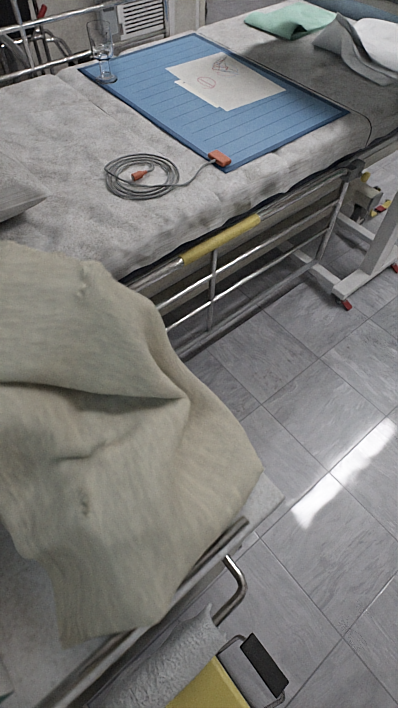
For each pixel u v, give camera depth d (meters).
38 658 0.349
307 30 1.498
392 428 1.351
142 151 1.071
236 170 1.028
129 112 1.180
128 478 0.332
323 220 1.938
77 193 0.967
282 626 1.044
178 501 0.339
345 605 1.071
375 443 1.321
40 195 0.839
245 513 0.416
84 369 0.361
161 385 0.387
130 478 0.331
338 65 1.374
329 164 1.189
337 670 0.996
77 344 0.347
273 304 1.642
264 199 1.092
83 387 0.372
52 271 0.343
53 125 1.136
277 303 1.646
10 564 0.388
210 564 0.390
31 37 1.923
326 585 1.096
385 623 1.051
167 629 1.036
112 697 0.431
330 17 1.586
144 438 0.356
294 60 1.388
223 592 1.083
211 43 1.450
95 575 0.339
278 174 1.060
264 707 0.908
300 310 1.627
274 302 1.648
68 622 0.359
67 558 0.364
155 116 1.164
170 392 0.400
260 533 1.165
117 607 0.321
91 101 1.233
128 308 0.361
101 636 0.358
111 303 0.350
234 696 0.632
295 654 1.012
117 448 0.351
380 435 1.337
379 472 1.269
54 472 0.355
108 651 0.331
